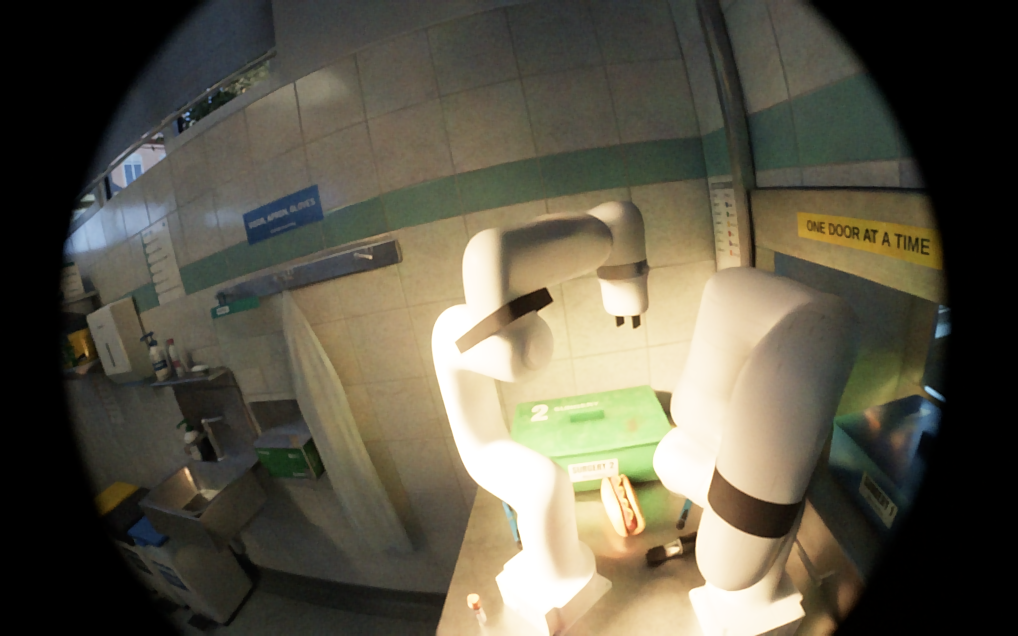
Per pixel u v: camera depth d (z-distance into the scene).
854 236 0.324
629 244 0.505
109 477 1.684
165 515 0.932
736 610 0.368
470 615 0.533
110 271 1.137
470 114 0.838
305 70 0.835
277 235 0.988
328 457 1.110
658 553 0.555
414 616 1.373
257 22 0.811
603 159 0.835
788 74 0.387
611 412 0.860
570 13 0.729
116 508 1.283
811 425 0.194
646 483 0.762
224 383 1.177
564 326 0.970
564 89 0.794
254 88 0.918
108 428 1.489
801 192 0.416
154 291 1.124
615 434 0.774
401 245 0.958
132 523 1.189
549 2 0.725
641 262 0.518
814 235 0.407
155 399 1.305
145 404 1.334
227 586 1.350
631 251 0.508
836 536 0.379
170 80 0.878
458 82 0.816
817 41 0.302
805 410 0.195
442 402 1.081
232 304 1.003
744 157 0.571
